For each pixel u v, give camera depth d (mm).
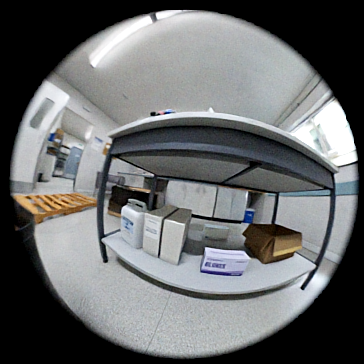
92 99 793
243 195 1611
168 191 1991
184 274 241
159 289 238
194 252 409
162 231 354
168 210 496
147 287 232
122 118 1788
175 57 415
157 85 934
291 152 154
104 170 322
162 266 269
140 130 297
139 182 2214
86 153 1313
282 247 202
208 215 1728
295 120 478
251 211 1631
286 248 189
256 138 195
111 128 1841
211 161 302
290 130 700
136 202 426
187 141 242
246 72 413
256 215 1626
